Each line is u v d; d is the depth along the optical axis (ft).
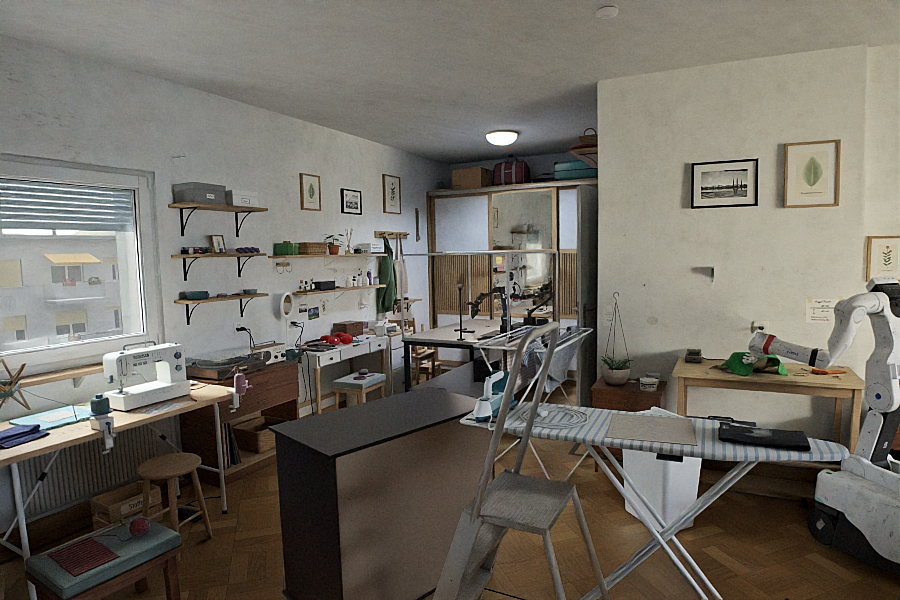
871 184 10.144
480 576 5.962
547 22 9.002
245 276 13.524
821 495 8.406
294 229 15.047
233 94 12.552
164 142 11.382
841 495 8.094
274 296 14.436
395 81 11.997
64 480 9.318
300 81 11.797
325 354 14.014
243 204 12.533
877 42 9.670
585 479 11.489
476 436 7.769
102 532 7.148
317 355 13.706
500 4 8.312
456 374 18.587
